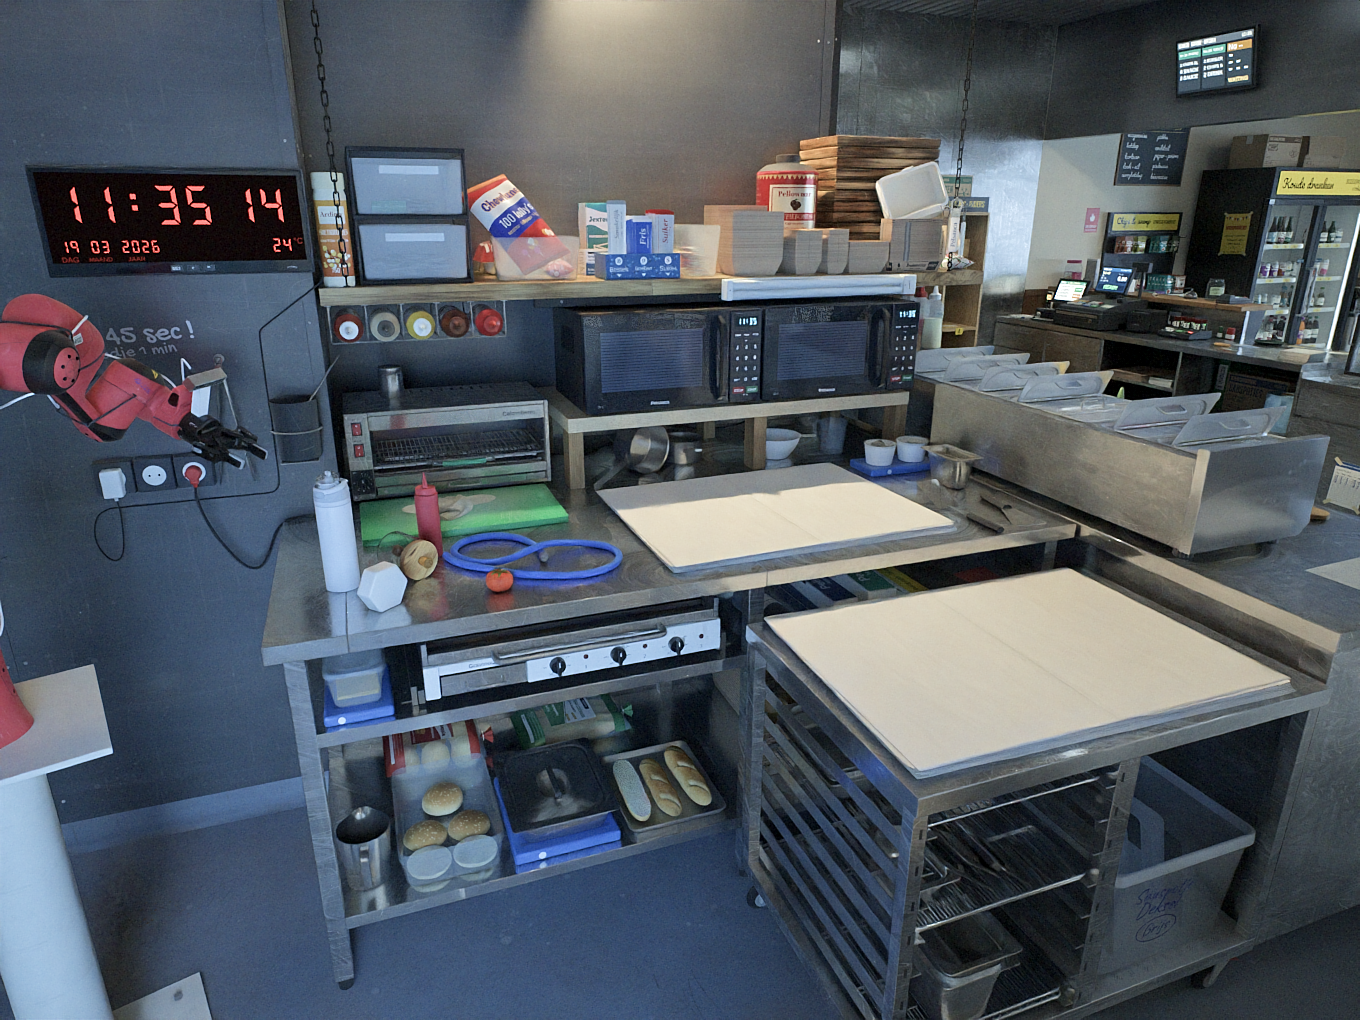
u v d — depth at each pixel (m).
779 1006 1.925
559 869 2.072
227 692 2.410
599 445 3.042
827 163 2.963
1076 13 5.722
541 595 1.856
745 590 2.040
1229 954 1.908
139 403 1.785
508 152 2.799
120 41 1.896
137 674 2.311
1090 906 1.671
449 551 2.094
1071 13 5.724
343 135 2.621
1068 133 6.124
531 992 1.959
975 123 6.107
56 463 2.097
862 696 1.644
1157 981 1.835
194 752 2.428
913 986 1.727
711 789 2.320
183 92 1.963
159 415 1.833
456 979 1.992
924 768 1.432
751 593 2.023
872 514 2.305
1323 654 1.731
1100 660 1.776
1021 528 2.251
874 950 1.648
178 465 2.156
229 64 1.978
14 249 1.942
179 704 2.374
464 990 1.964
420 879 2.018
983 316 6.631
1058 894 1.724
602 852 2.104
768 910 2.190
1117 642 1.851
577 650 1.875
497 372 3.001
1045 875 1.773
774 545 2.090
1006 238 6.490
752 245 2.633
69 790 2.340
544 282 2.417
